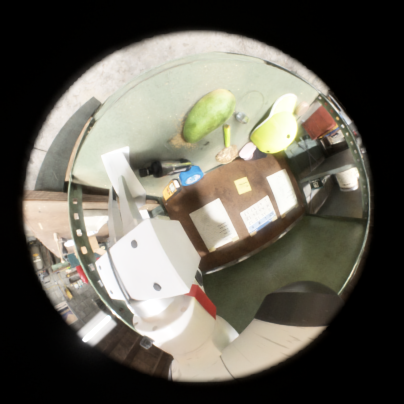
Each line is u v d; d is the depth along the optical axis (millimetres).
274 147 204
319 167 251
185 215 478
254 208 421
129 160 154
